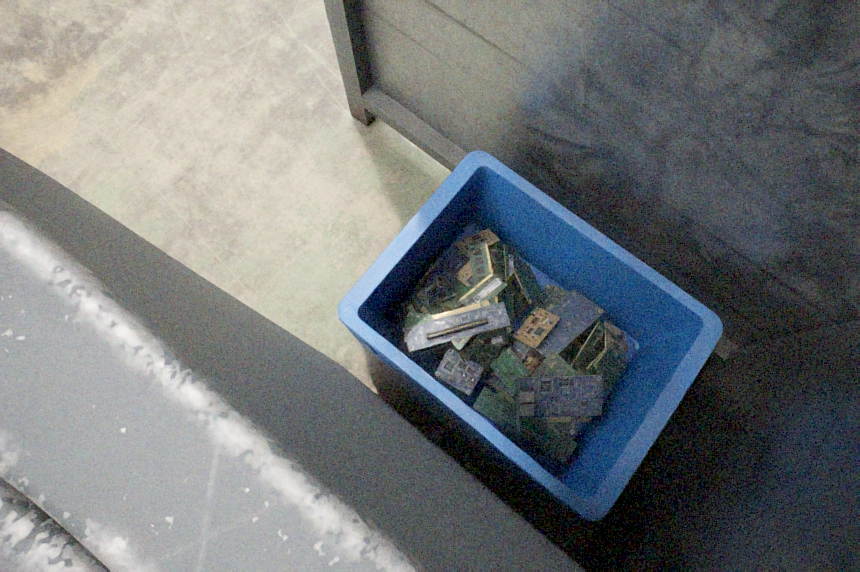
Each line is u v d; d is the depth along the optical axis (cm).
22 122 92.2
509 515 46.0
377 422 28.5
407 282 77.5
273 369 16.3
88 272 9.2
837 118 39.4
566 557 54.3
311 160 92.0
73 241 10.7
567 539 76.8
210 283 30.7
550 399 69.9
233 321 20.6
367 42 76.5
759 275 60.2
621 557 63.2
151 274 15.2
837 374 50.4
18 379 8.3
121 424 8.1
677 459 67.8
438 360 74.8
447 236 80.6
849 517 39.1
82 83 94.8
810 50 36.8
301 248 87.6
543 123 64.1
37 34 97.0
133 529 7.7
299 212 89.3
